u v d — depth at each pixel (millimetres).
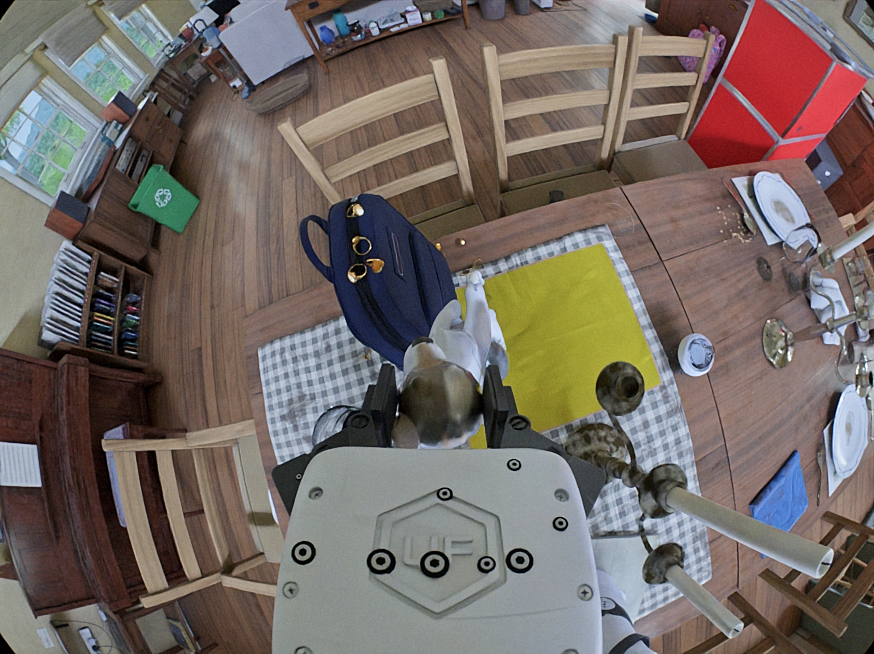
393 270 367
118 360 1501
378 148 755
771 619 598
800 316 467
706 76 1445
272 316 710
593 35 1813
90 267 1316
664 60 1640
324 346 663
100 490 1003
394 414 177
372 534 80
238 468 949
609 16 1890
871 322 368
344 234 342
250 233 1799
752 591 742
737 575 363
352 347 651
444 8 1937
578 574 68
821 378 414
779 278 502
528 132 1612
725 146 914
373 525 83
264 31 1811
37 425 692
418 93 636
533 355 583
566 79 1692
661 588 409
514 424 141
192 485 1461
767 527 102
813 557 52
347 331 662
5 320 682
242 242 1795
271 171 1919
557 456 107
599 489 113
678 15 1410
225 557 716
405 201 1623
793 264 496
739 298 521
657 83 711
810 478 363
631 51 598
